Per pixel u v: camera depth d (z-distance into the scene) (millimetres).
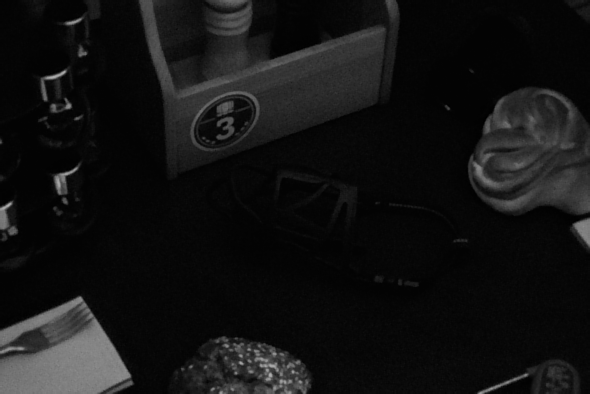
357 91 1275
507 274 1163
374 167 1248
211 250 1170
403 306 1134
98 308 1120
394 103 1310
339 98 1269
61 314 1110
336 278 1153
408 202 1196
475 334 1116
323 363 1090
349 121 1289
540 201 1200
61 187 1085
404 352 1101
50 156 1087
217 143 1225
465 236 1153
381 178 1238
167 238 1177
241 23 1218
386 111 1301
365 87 1277
